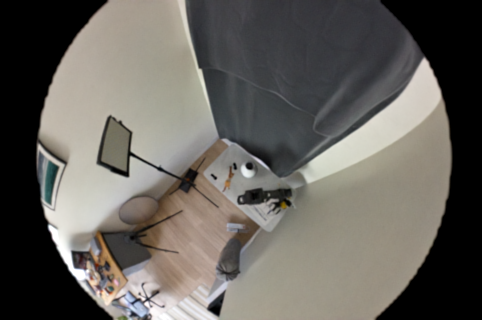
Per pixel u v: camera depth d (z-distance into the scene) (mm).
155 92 816
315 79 352
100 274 498
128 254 1002
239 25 346
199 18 378
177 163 1629
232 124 1156
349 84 274
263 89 578
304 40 272
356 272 188
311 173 1015
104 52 311
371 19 90
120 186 982
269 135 893
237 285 705
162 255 1371
